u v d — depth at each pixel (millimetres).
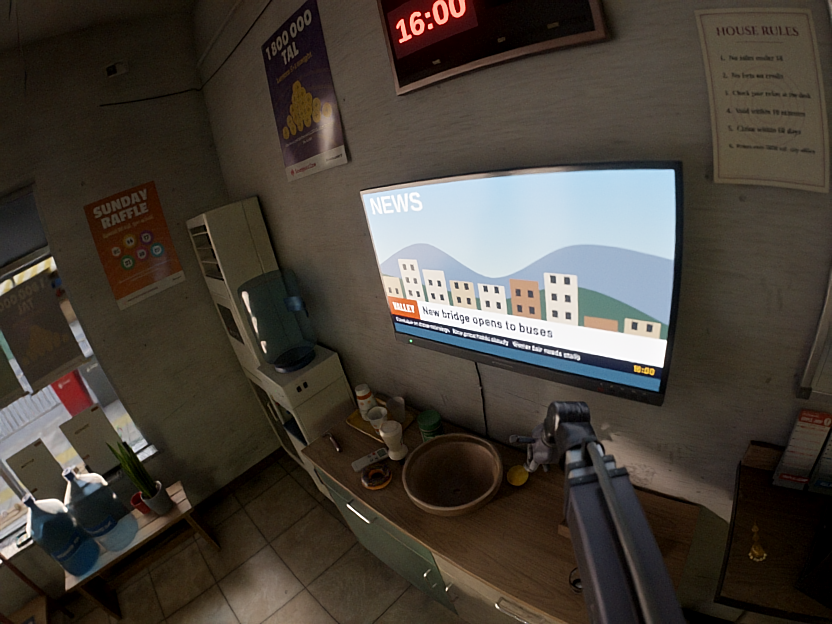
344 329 1536
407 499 996
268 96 1204
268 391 1607
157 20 1268
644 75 470
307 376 1477
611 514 383
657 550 316
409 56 717
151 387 1636
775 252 434
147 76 1340
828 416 405
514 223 642
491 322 784
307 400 1488
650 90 476
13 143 879
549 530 797
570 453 521
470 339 851
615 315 579
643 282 521
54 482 1188
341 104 973
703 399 628
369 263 1213
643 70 466
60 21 801
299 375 1456
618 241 524
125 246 1457
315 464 1206
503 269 703
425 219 782
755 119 373
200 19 1341
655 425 736
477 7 563
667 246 471
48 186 1082
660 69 446
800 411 455
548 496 898
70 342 1352
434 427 1154
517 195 612
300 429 1497
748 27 308
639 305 541
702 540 731
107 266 1396
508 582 691
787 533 389
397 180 965
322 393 1544
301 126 1133
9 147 866
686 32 384
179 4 1257
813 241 375
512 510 886
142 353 1589
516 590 666
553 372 721
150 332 1618
